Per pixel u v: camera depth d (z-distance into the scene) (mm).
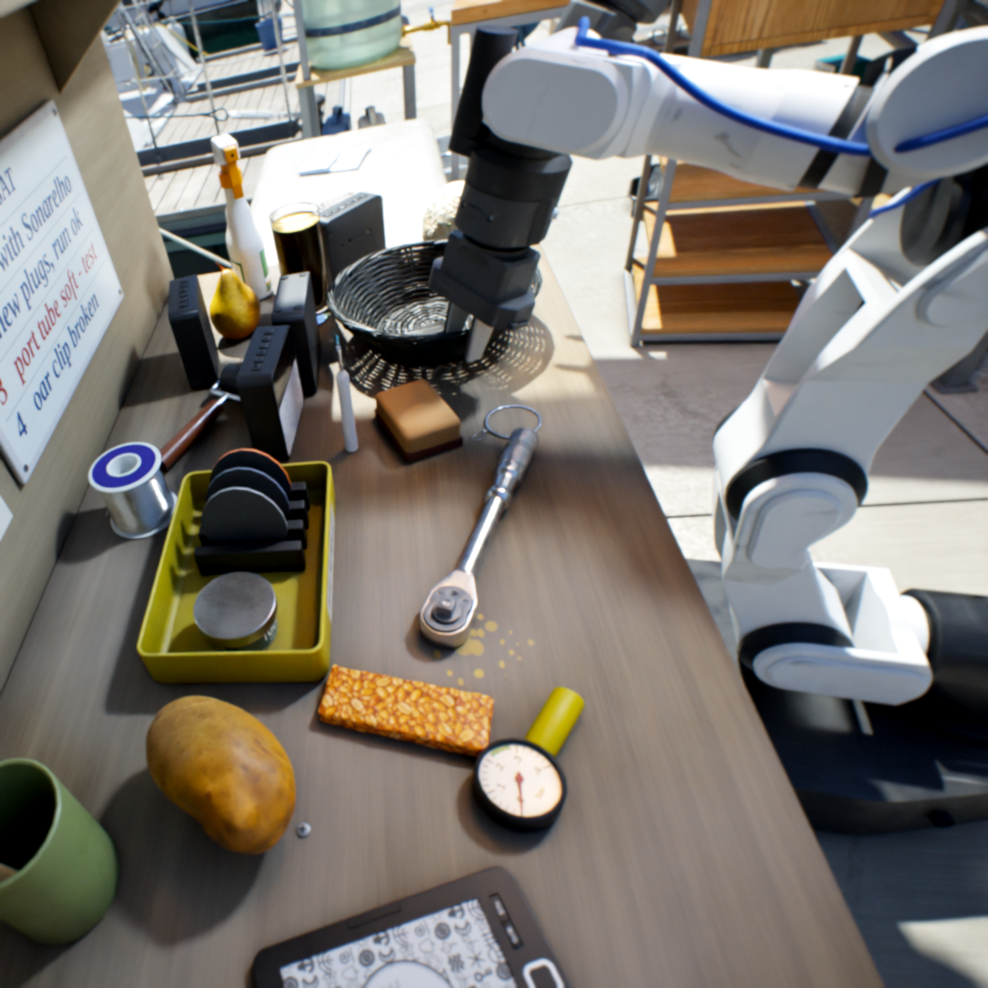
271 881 431
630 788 427
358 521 644
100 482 658
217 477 599
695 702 457
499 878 398
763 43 1547
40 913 390
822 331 805
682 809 412
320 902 416
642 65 484
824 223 1962
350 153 2163
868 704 1079
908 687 971
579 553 565
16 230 648
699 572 1314
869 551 1459
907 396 739
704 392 1923
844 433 790
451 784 451
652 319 2118
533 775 427
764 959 354
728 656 476
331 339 896
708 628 493
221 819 395
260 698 528
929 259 655
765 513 842
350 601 578
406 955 381
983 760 991
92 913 423
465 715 468
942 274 627
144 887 444
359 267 891
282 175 2178
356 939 391
